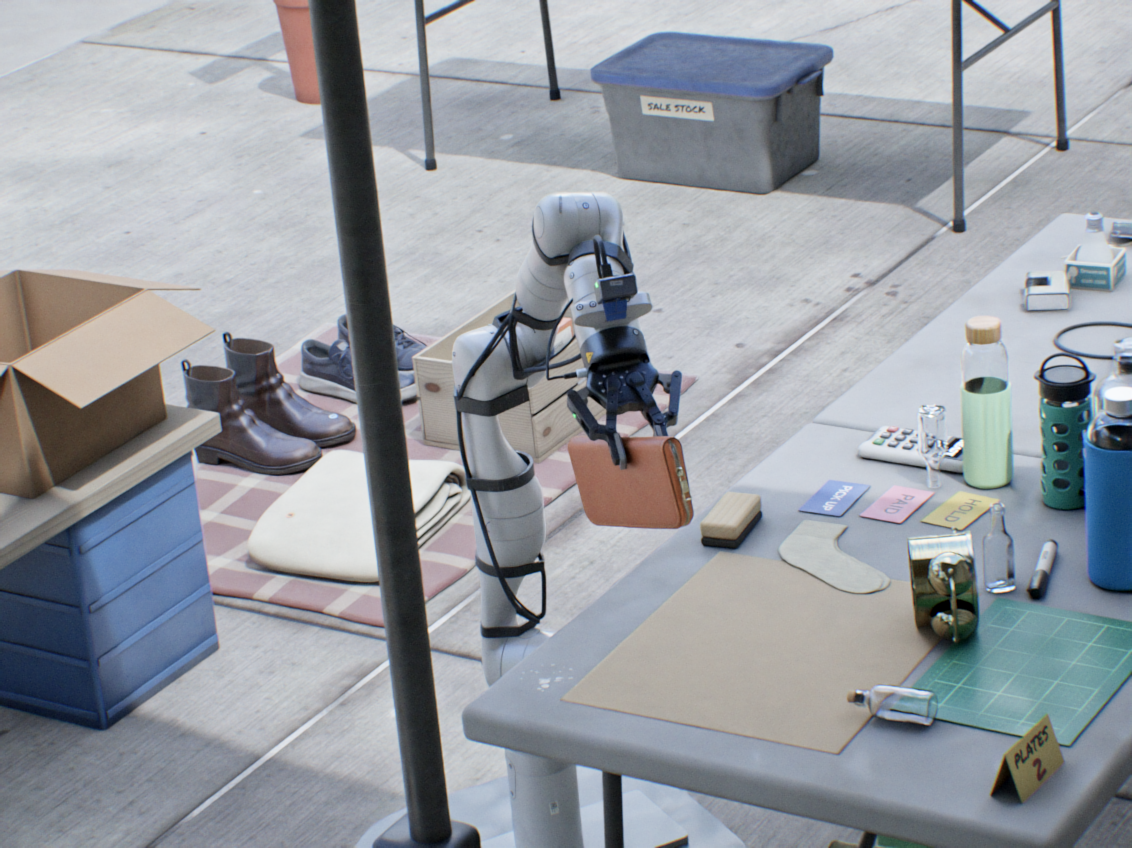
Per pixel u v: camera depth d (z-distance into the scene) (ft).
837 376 20.631
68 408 16.504
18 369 16.047
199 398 19.918
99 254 24.231
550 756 11.489
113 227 24.816
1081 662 11.545
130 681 16.978
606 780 12.044
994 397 12.872
